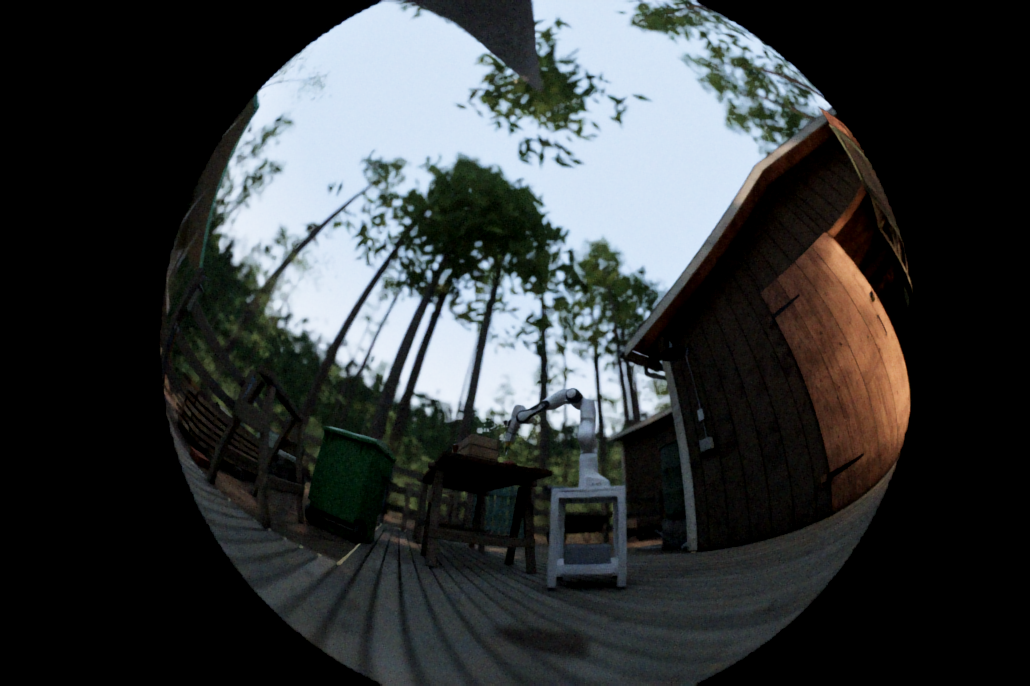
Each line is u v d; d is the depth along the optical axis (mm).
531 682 187
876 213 682
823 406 1138
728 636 196
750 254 2116
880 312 713
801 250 1536
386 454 1781
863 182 569
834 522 528
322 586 365
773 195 1837
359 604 376
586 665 256
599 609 663
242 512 461
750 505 1414
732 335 2169
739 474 1638
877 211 664
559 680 195
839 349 1099
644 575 1163
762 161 1683
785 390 1514
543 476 1821
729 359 2134
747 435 1716
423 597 631
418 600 585
